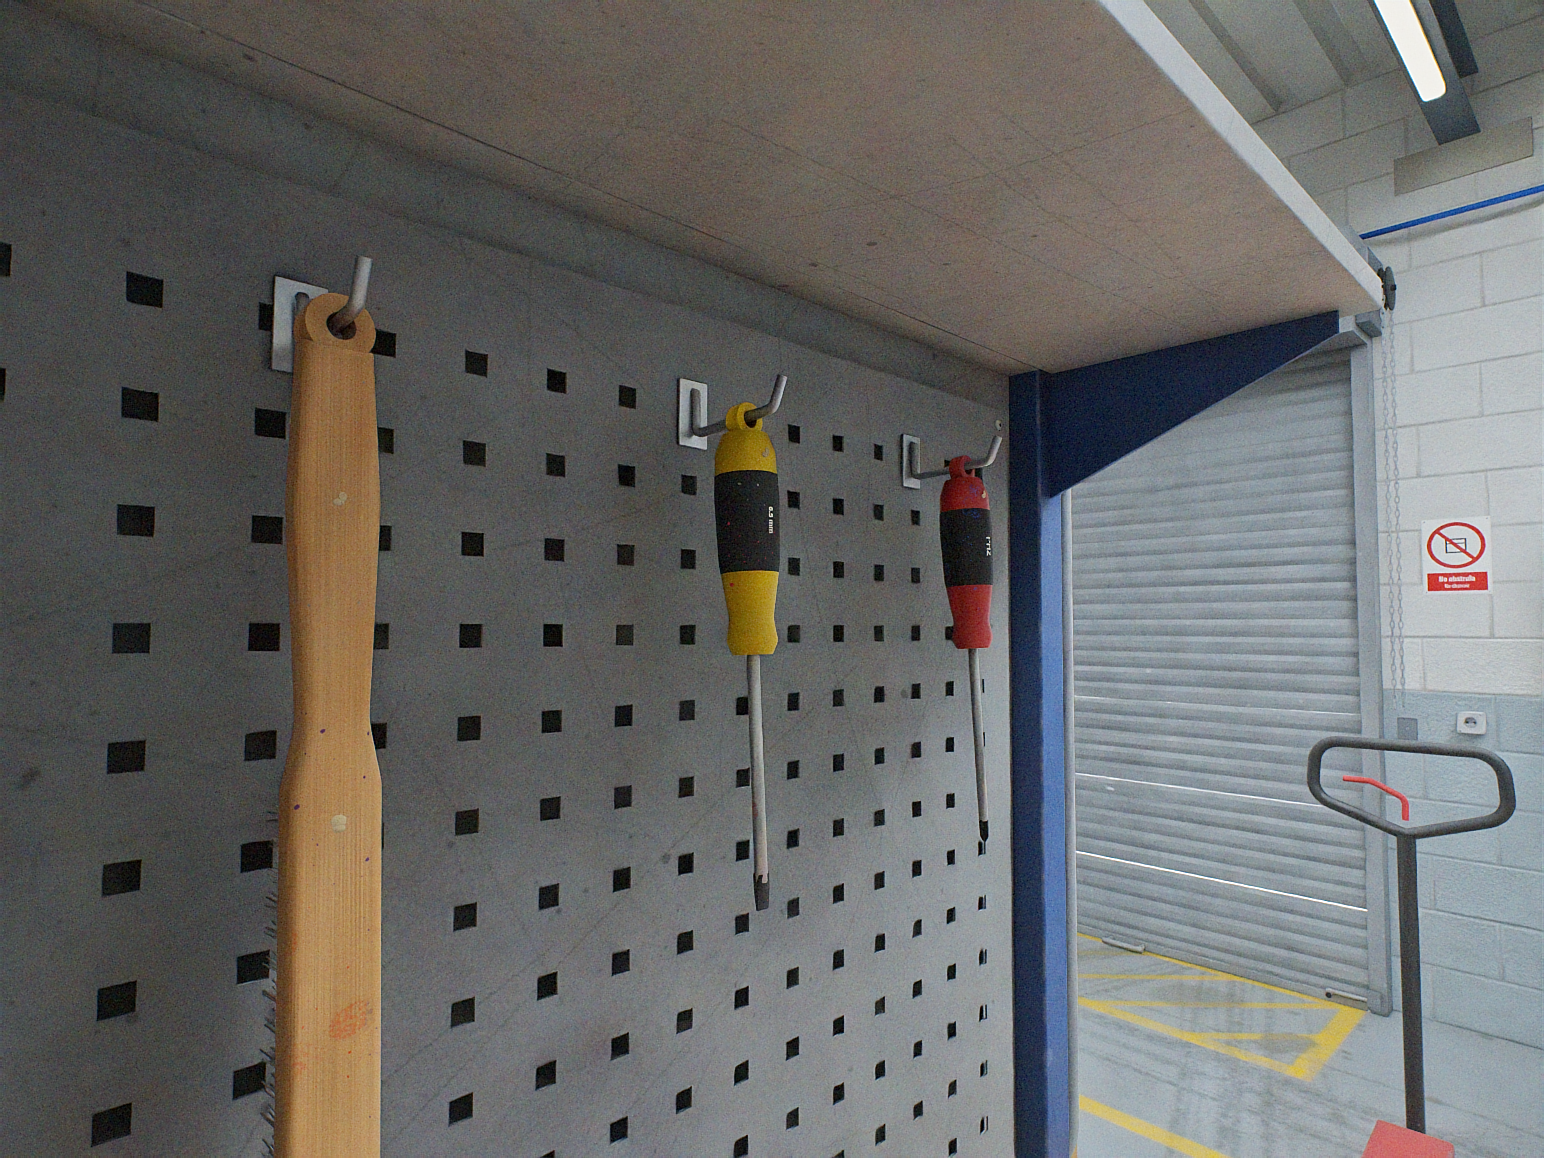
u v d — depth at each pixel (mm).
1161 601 3909
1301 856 3453
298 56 309
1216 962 3637
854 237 451
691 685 438
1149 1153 2381
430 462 350
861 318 570
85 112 295
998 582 641
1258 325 581
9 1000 257
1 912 257
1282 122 3657
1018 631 688
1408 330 3317
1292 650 3515
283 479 312
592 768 397
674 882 427
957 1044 586
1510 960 3040
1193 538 3819
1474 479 3158
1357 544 3335
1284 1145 2421
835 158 375
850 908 516
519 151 371
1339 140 3507
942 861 581
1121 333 598
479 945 357
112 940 275
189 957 288
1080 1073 2803
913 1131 551
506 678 369
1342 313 559
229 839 297
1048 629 682
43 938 263
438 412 353
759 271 495
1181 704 3815
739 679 461
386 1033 331
